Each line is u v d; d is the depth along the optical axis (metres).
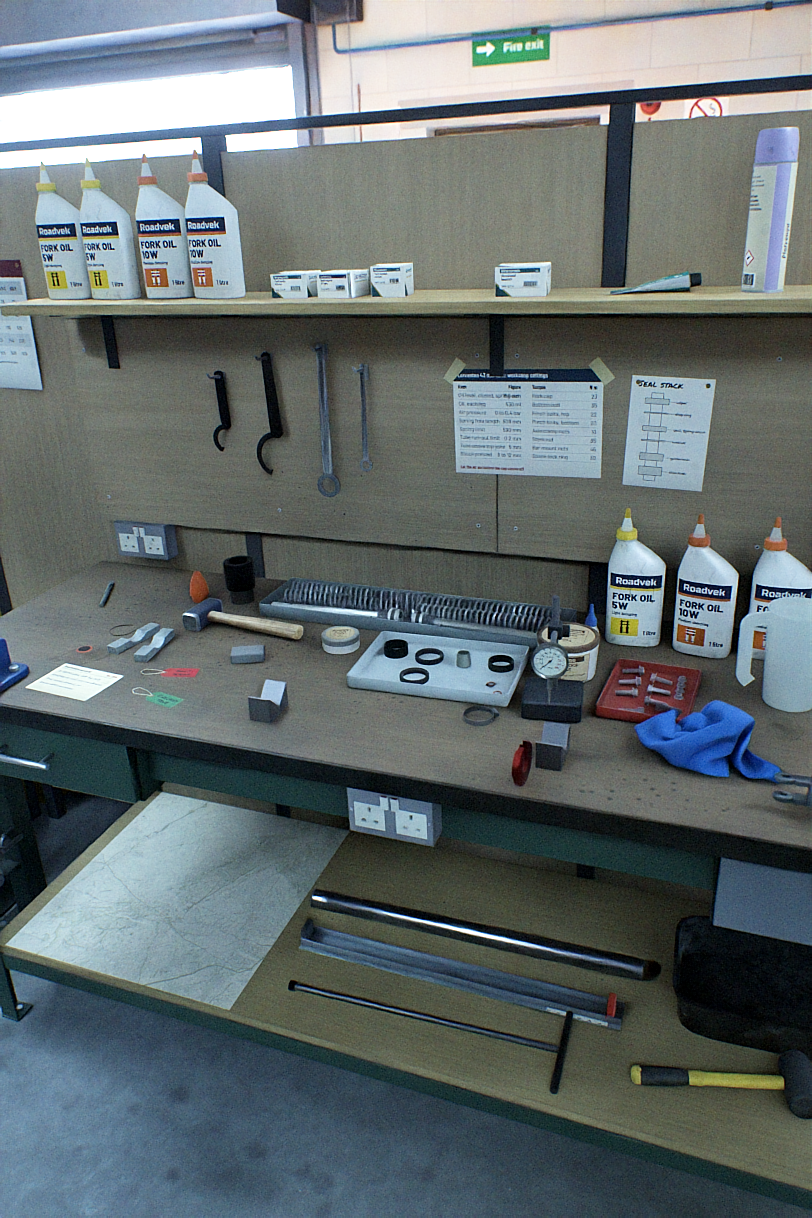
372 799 1.494
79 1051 2.079
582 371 1.757
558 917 2.092
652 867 1.407
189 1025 2.132
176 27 4.854
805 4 4.126
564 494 1.864
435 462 1.937
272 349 1.970
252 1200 1.749
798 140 1.432
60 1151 1.858
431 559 2.072
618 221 1.669
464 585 2.068
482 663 1.760
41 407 2.296
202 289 1.847
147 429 2.162
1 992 2.142
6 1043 2.108
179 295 1.887
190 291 1.891
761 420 1.680
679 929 1.918
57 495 2.387
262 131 1.836
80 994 2.231
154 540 2.269
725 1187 1.733
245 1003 1.903
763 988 1.876
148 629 1.939
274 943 2.055
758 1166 1.541
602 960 1.921
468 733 1.537
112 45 5.279
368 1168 1.798
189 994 1.931
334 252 1.881
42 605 2.127
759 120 1.538
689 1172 1.594
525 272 1.608
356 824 1.527
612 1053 1.755
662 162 1.612
